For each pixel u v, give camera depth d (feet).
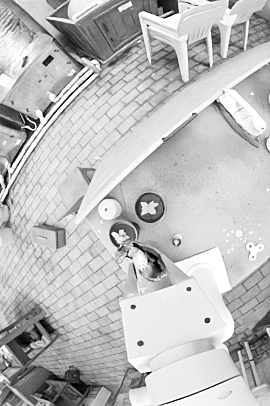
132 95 4.640
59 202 5.480
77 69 4.854
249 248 1.683
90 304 5.411
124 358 5.260
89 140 5.074
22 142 5.848
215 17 1.855
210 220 1.822
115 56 4.683
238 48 3.554
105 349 5.451
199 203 1.845
